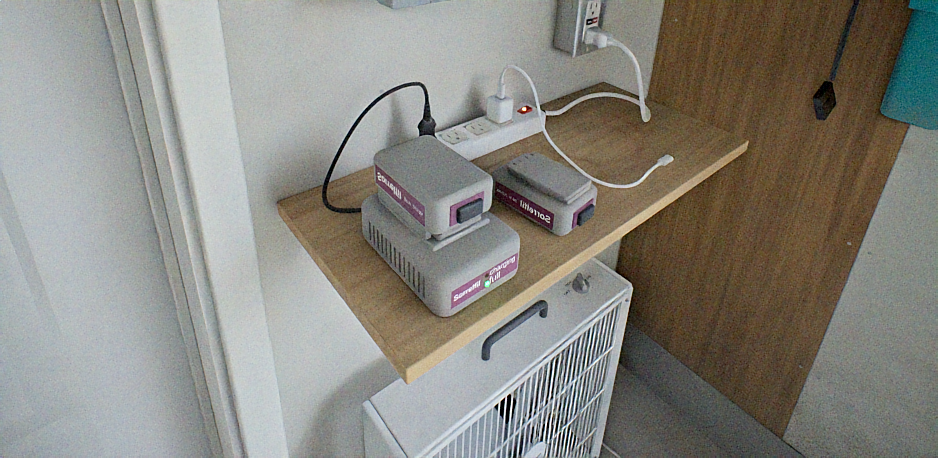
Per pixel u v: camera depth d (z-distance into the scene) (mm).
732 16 956
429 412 721
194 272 572
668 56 1075
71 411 696
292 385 722
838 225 897
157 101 492
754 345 1071
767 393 1072
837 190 886
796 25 878
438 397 742
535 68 851
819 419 1000
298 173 619
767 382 1067
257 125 566
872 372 908
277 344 681
